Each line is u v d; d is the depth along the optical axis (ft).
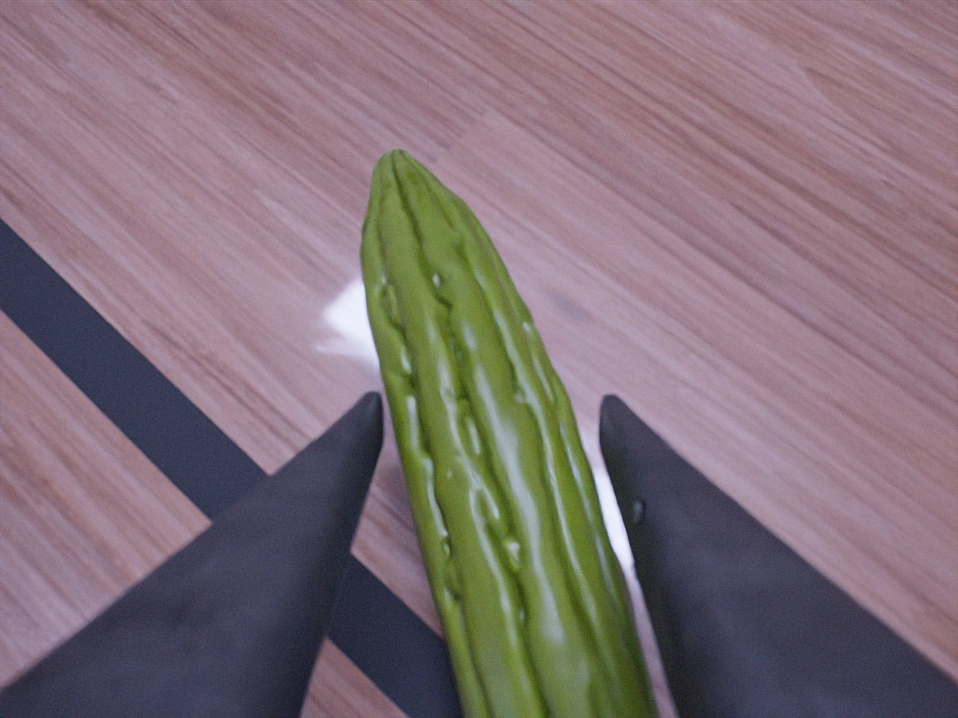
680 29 0.718
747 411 0.584
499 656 0.417
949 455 0.569
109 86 0.710
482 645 0.423
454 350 0.486
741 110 0.683
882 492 0.560
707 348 0.603
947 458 0.568
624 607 0.442
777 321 0.610
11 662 0.532
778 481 0.565
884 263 0.626
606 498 0.563
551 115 0.686
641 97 0.691
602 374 0.598
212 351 0.612
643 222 0.645
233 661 0.255
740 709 0.239
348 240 0.645
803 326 0.608
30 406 0.599
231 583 0.295
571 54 0.710
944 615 0.529
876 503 0.557
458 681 0.442
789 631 0.267
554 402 0.489
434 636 0.531
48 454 0.585
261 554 0.315
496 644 0.419
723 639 0.268
